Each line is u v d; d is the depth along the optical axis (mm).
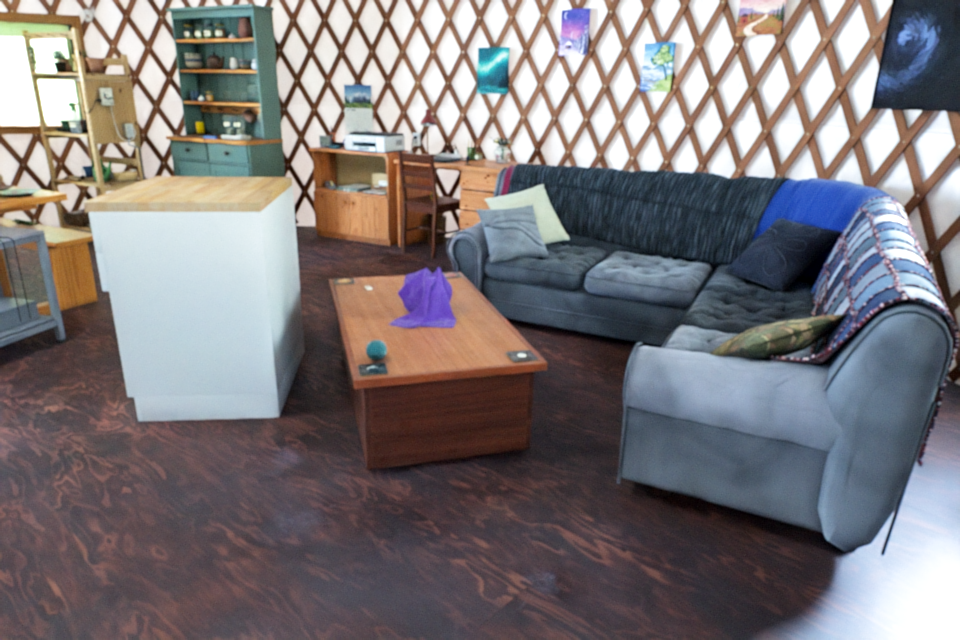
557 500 2321
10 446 2595
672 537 2140
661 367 2124
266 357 2764
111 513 2205
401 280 3444
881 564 2036
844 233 3127
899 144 3496
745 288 3345
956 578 1982
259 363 2770
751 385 1995
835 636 1761
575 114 5396
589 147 5388
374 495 2329
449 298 2908
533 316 3901
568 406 3013
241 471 2458
